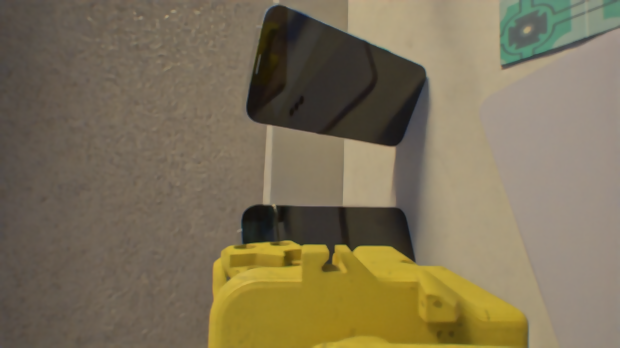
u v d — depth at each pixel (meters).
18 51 0.197
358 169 0.303
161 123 0.243
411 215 0.243
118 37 0.229
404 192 0.250
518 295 0.173
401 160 0.256
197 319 0.251
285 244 0.082
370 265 0.061
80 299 0.209
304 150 0.297
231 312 0.054
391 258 0.067
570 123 0.151
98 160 0.218
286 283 0.055
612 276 0.134
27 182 0.197
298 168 0.292
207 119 0.263
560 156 0.154
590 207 0.142
